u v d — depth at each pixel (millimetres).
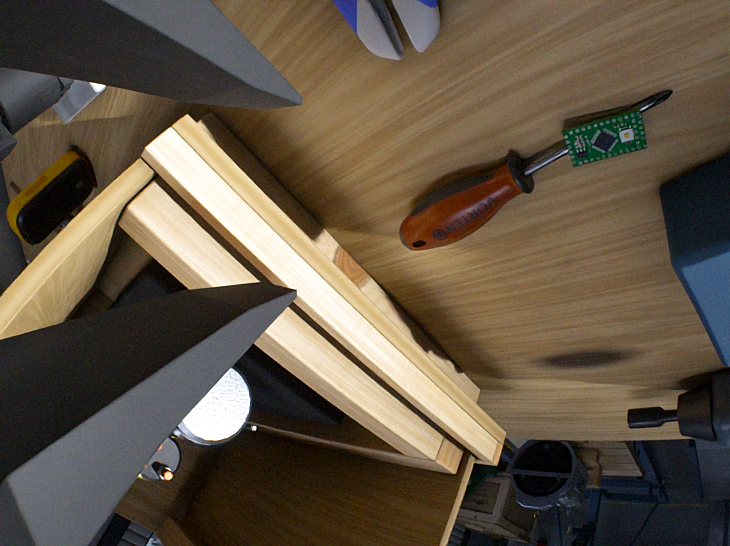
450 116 171
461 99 162
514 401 348
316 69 178
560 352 265
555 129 154
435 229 190
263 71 57
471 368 332
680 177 141
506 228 205
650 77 120
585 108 141
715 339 133
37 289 125
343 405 247
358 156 210
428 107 172
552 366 282
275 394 327
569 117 147
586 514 3809
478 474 3227
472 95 159
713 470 1903
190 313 61
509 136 166
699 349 204
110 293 462
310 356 219
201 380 52
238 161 231
